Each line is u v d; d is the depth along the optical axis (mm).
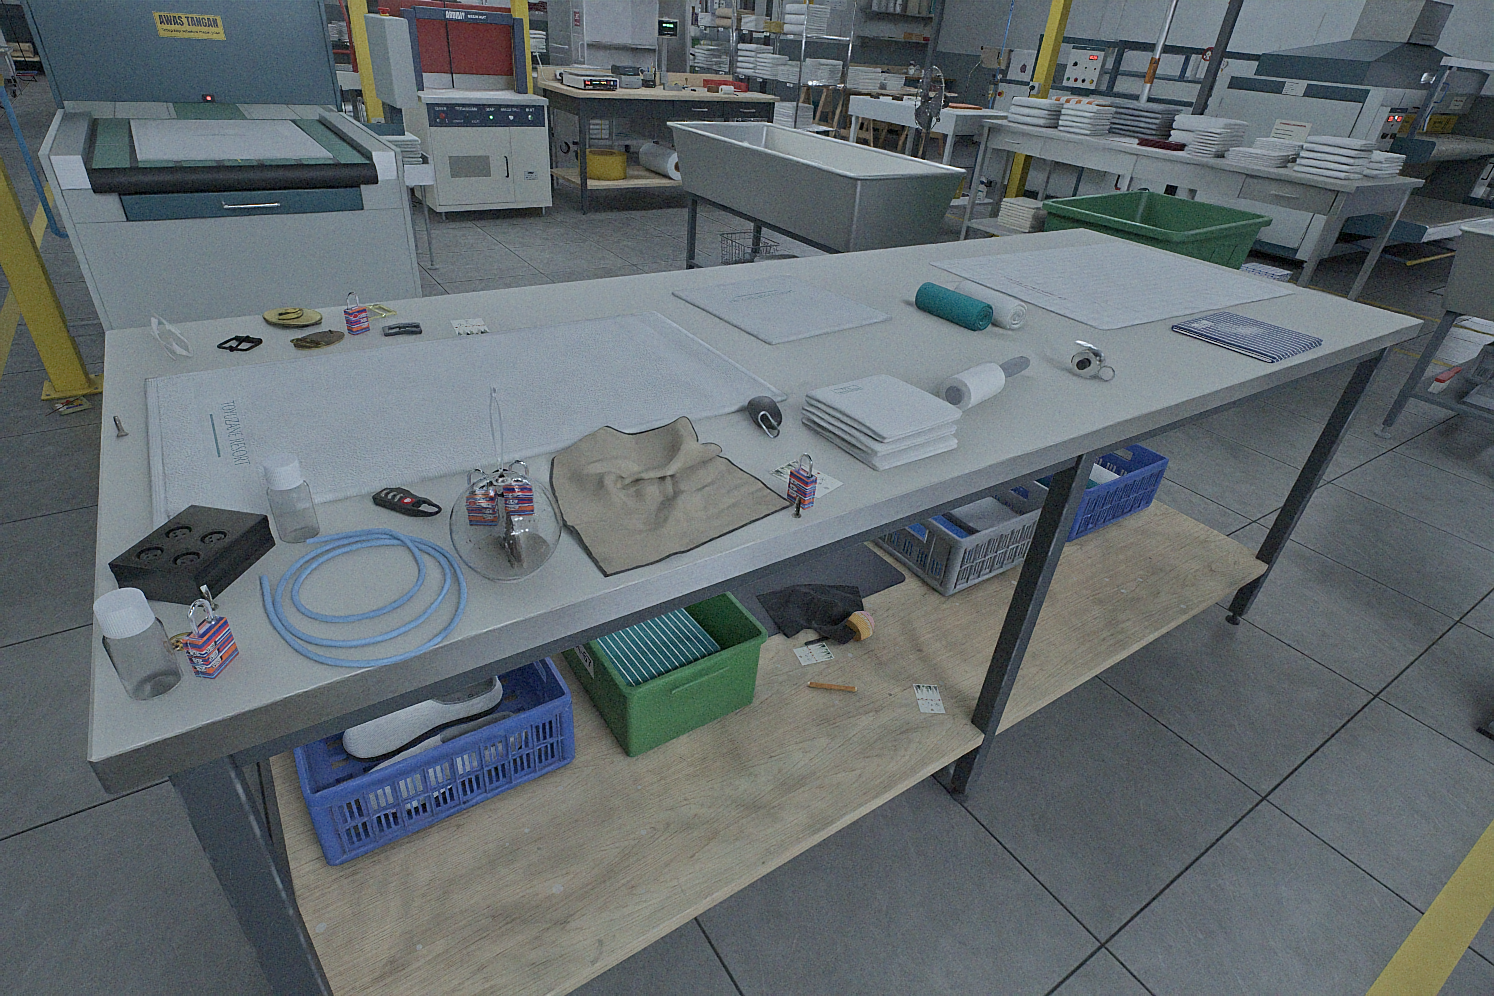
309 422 932
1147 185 7078
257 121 2864
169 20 2674
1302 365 1431
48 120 7698
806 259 1780
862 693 1552
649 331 1286
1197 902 1456
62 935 1258
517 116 5312
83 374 2843
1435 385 3295
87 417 2705
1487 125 7090
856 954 1327
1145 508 2274
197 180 2161
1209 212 3561
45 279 2658
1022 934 1379
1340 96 5604
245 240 2333
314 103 3013
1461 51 7465
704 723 1447
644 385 1098
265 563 707
